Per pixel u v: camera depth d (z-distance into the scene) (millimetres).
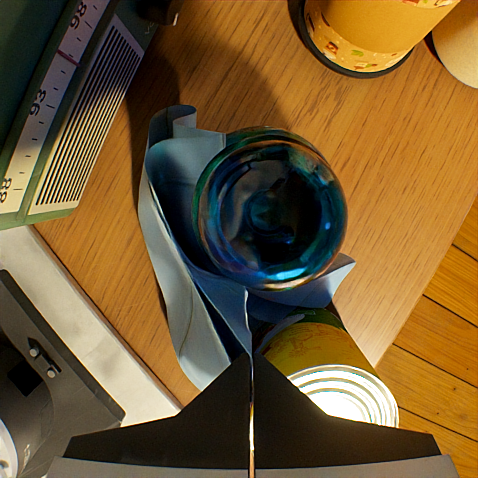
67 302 275
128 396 284
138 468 68
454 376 887
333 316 277
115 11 174
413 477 63
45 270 272
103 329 277
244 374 113
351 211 276
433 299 861
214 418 88
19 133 148
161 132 251
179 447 76
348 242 279
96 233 279
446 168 272
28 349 264
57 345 269
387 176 273
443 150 270
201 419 87
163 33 261
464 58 229
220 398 98
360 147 270
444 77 263
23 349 264
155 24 240
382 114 267
